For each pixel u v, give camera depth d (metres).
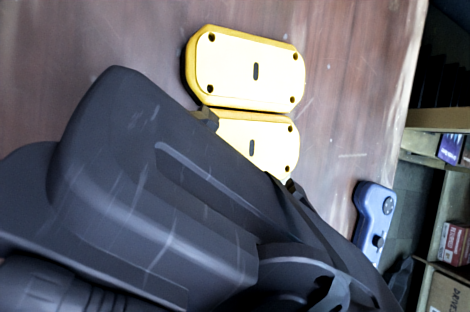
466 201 1.863
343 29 0.328
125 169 0.068
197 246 0.071
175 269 0.071
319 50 0.316
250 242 0.089
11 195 0.058
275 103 0.262
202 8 0.247
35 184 0.063
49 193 0.063
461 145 0.984
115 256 0.066
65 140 0.063
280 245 0.089
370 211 0.366
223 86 0.233
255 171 0.132
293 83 0.266
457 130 0.384
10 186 0.059
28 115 0.200
